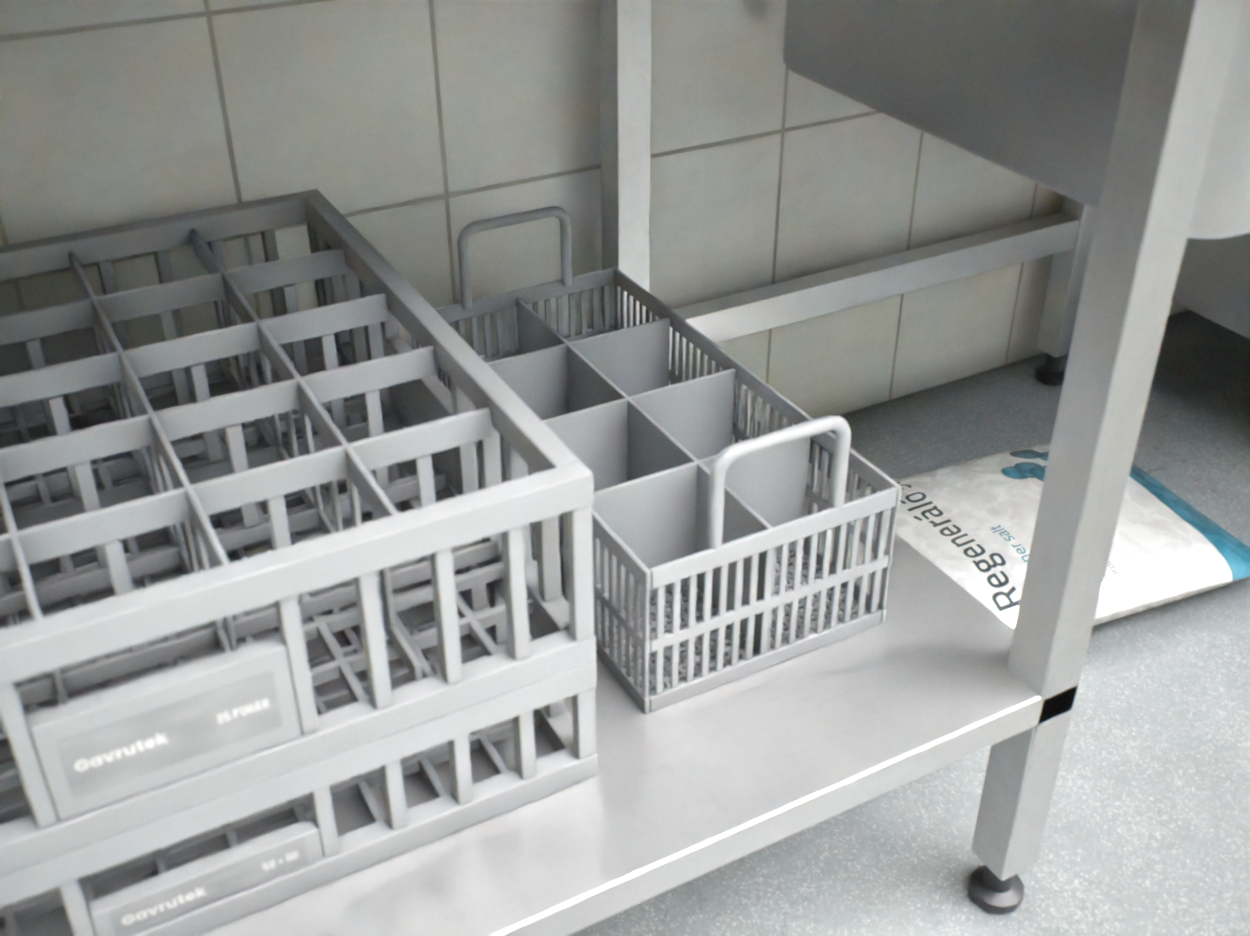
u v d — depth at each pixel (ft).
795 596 3.156
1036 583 3.059
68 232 3.856
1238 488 5.298
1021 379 6.035
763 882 3.684
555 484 2.486
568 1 4.256
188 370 3.741
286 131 4.020
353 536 2.347
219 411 2.817
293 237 4.190
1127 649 4.493
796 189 5.064
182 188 3.952
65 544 2.456
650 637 3.314
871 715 3.100
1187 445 5.565
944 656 3.272
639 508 3.258
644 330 3.909
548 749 3.011
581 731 2.847
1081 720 4.211
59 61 3.632
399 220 4.336
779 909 3.609
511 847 2.776
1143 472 5.108
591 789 2.910
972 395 5.916
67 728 2.235
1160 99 2.413
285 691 2.419
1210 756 4.082
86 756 2.279
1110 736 4.152
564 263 4.063
